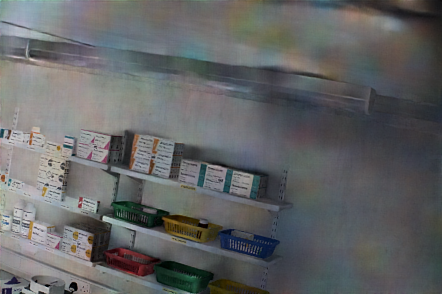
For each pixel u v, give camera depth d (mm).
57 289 3144
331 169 2935
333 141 2936
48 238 3352
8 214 3492
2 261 3700
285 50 1180
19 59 3679
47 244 3354
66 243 3290
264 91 1720
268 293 2972
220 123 3175
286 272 3008
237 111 3140
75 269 3519
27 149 3406
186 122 3254
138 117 3373
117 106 3430
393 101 1955
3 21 1557
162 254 3288
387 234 2814
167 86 3277
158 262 3212
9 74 3774
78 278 3455
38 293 3105
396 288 2785
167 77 1851
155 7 930
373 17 692
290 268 3000
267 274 3035
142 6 941
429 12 601
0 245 3754
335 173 2927
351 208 2889
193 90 3188
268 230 3053
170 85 3242
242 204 3113
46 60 2051
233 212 3131
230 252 2890
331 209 2928
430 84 1247
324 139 2954
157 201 3309
